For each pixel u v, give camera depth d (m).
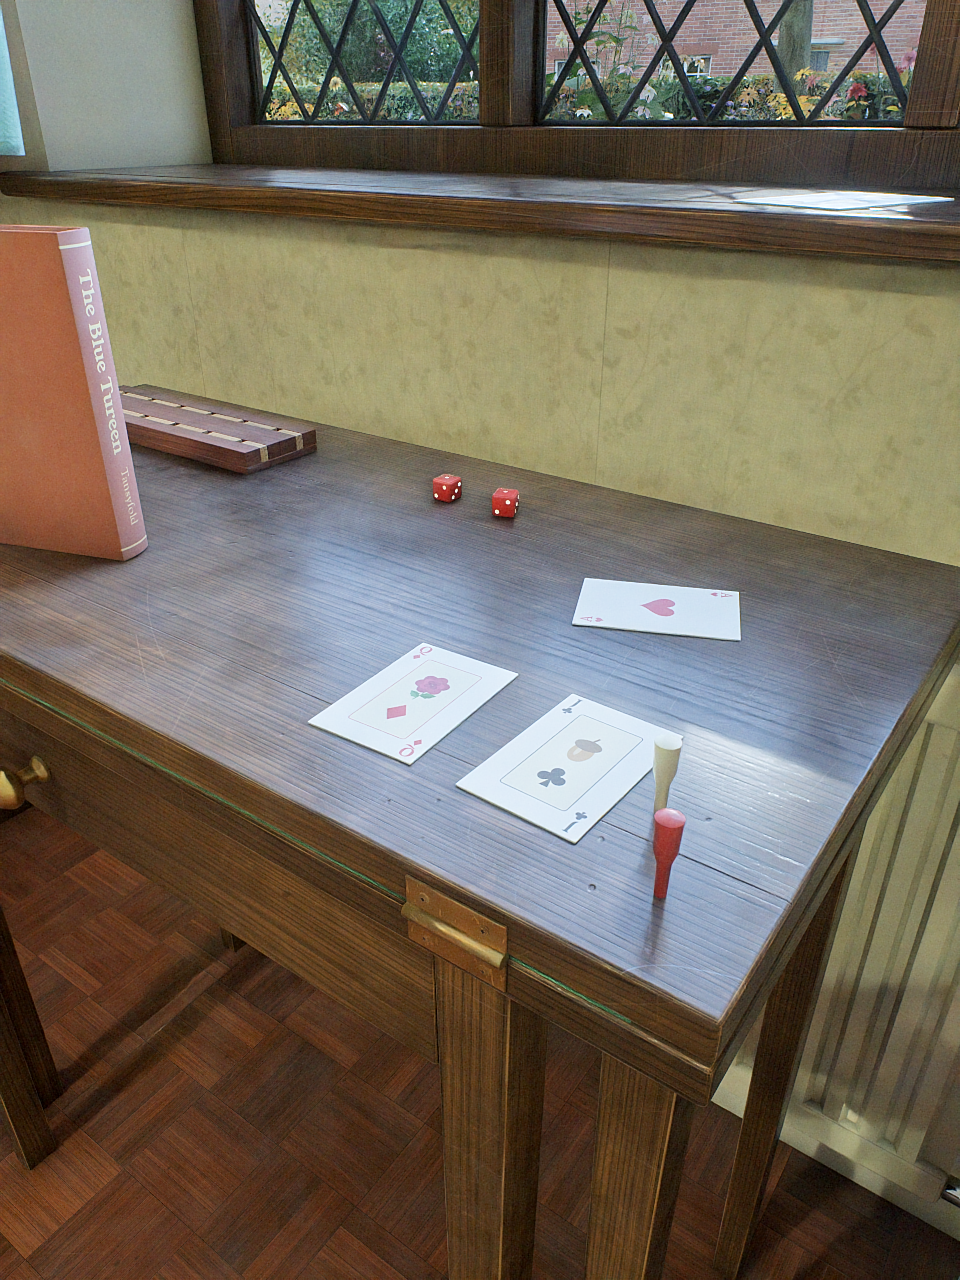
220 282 1.030
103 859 1.434
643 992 0.298
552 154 1.006
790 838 0.357
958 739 0.658
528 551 0.592
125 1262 0.929
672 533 0.617
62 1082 1.103
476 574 0.563
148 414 0.802
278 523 0.634
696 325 0.739
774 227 0.631
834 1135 0.878
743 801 0.376
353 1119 1.061
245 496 0.679
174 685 0.454
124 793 0.482
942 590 0.542
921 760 0.681
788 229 0.626
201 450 0.740
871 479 0.708
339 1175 1.005
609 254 0.757
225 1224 0.961
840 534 0.739
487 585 0.549
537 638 0.494
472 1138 0.416
